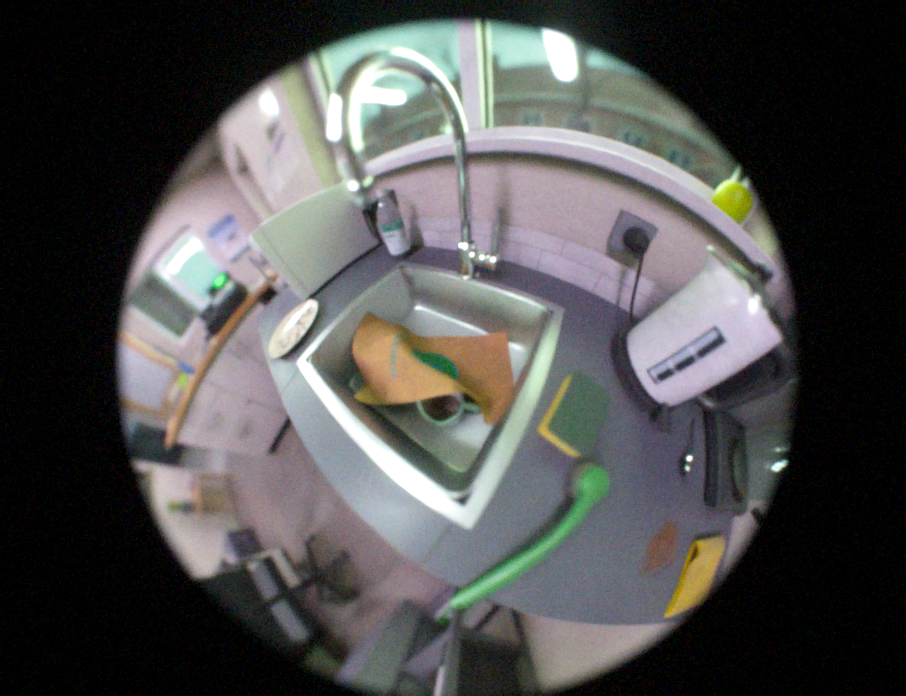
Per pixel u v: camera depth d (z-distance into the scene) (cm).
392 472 17.2
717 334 5.4
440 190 29.5
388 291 40.4
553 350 23.6
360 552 61.3
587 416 15.7
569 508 13.2
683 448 12.1
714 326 5.6
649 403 15.5
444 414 35.0
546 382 21.5
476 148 16.8
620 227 15.5
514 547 11.9
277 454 93.8
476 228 33.9
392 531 13.6
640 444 14.9
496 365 40.2
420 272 38.5
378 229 47.7
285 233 23.1
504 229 30.8
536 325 32.6
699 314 7.1
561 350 23.8
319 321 33.2
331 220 31.8
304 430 20.2
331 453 18.5
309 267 34.1
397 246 38.5
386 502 15.5
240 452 60.4
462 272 32.8
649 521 9.0
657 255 15.6
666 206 8.8
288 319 34.7
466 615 32.4
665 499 9.6
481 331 45.6
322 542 61.1
